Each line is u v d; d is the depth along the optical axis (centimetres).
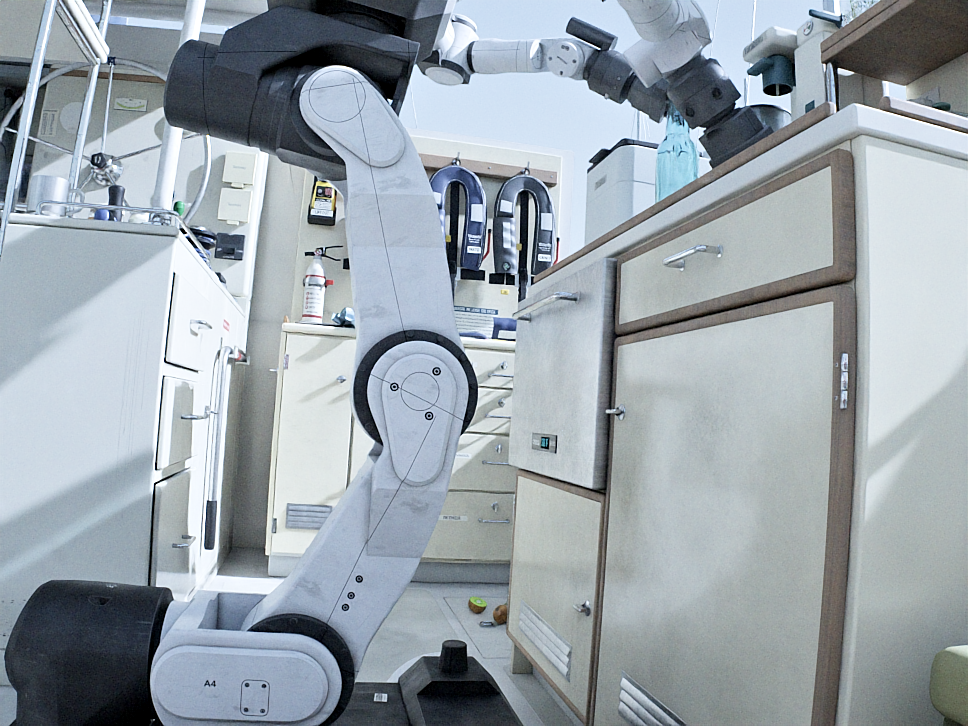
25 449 127.4
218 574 232.6
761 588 70.6
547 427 138.2
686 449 89.3
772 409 72.1
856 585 59.5
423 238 84.1
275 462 236.9
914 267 63.3
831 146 67.4
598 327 116.4
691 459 87.8
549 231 302.9
